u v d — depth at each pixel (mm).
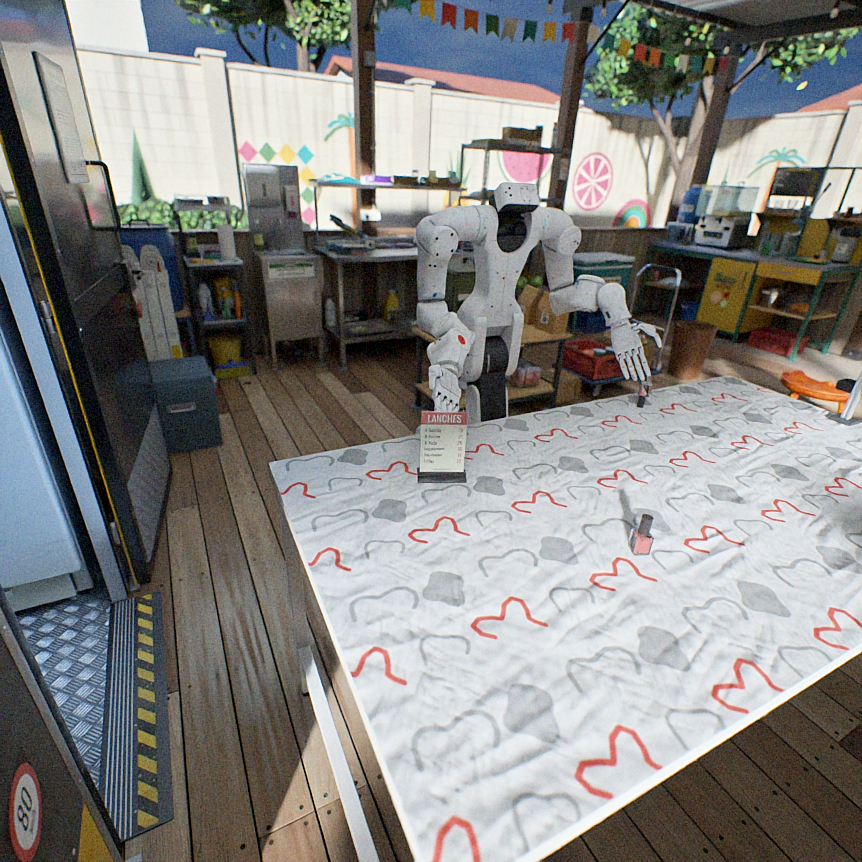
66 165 1499
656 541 963
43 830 777
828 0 4470
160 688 1513
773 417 1518
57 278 1375
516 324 1678
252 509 2337
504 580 853
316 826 1211
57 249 1360
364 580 841
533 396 3329
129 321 2059
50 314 1385
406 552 907
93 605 1793
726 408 1567
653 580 867
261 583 1919
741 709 657
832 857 1194
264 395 3534
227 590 1880
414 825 525
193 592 1865
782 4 4644
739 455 1291
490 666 701
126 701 1471
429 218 1443
